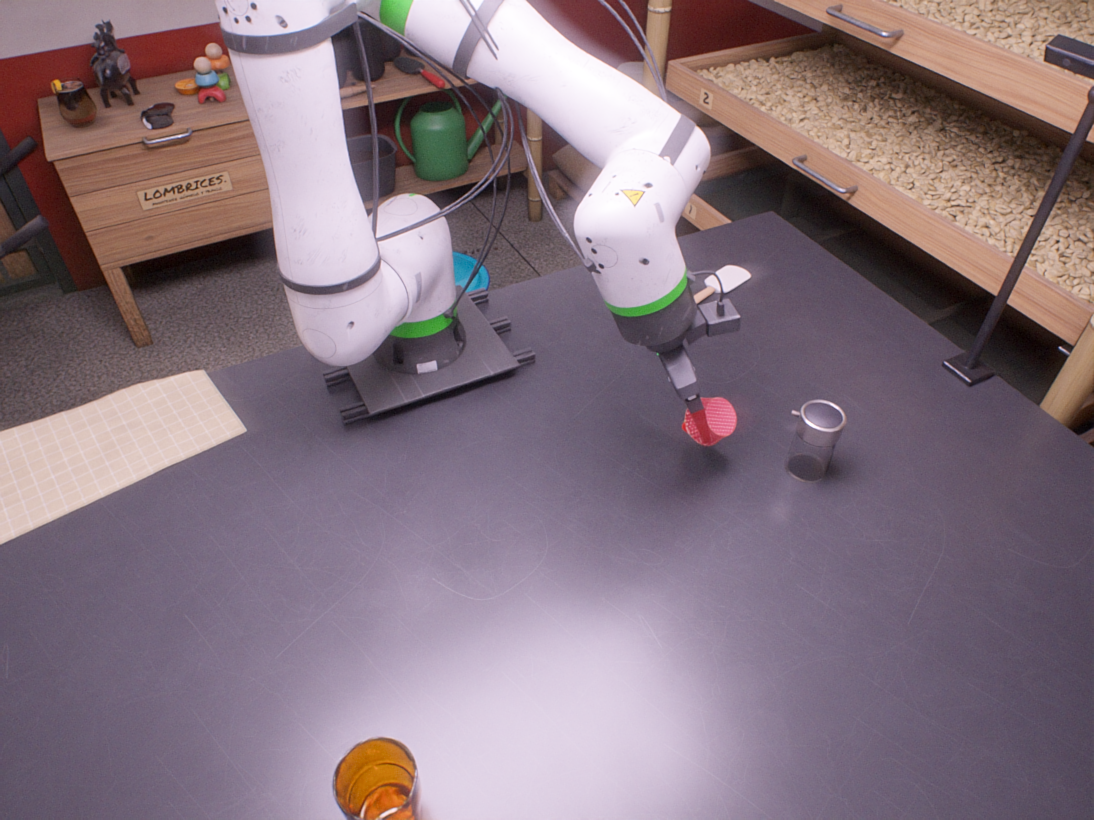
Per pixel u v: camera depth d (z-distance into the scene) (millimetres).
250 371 1287
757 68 2158
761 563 1027
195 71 2465
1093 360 1287
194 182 2289
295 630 948
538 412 1226
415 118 2779
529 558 1029
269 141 833
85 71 2349
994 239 1533
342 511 1081
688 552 1038
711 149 2562
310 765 832
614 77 891
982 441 1192
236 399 1239
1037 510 1095
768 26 2613
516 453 1163
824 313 1420
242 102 2292
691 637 948
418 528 1062
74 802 799
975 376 1282
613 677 910
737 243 1585
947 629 959
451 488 1113
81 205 2176
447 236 1159
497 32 864
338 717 871
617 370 1299
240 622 955
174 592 983
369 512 1080
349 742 851
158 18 2359
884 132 1864
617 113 884
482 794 814
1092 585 1005
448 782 822
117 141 2109
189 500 1091
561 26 3030
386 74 2601
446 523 1068
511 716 875
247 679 901
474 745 851
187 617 958
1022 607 981
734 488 1119
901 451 1175
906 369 1311
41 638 933
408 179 2911
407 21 873
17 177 2439
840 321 1403
